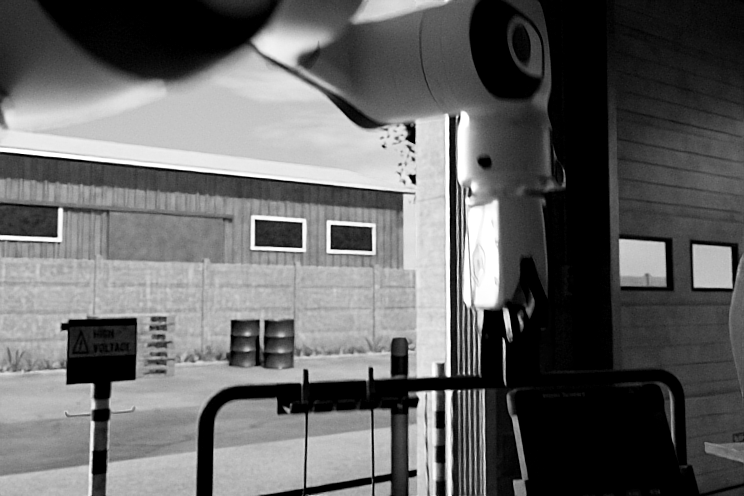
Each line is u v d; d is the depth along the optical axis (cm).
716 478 468.9
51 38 22.8
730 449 197.3
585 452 101.7
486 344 69.1
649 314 447.1
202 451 91.2
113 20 21.6
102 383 235.9
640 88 475.9
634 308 439.2
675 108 496.6
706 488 462.1
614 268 421.7
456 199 391.8
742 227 519.7
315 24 41.0
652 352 446.5
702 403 465.3
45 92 25.6
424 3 413.7
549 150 65.5
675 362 458.9
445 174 391.8
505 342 63.0
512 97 59.8
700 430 462.3
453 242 388.8
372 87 61.1
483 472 363.3
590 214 434.1
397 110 62.1
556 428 101.7
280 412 94.1
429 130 404.9
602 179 427.7
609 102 428.0
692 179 495.8
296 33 41.8
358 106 62.9
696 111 510.5
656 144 475.3
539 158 64.2
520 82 58.5
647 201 466.5
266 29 25.8
